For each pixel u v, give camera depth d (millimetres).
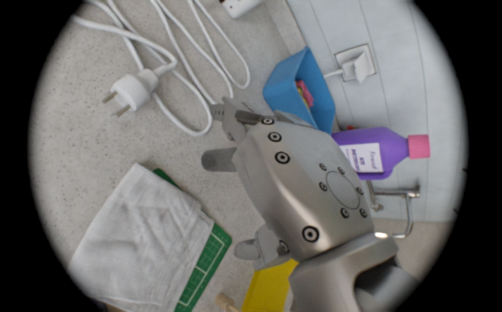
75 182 172
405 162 602
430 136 496
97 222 173
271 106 416
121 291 180
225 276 300
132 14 221
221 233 300
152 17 241
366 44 423
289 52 515
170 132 254
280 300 388
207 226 275
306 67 449
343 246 81
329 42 459
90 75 187
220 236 298
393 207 791
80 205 173
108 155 197
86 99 184
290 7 445
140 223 206
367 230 92
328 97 492
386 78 454
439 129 467
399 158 427
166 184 234
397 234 582
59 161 162
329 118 492
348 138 485
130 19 219
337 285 70
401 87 450
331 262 76
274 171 96
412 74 415
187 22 283
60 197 160
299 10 435
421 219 757
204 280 269
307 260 88
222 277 296
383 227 869
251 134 112
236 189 334
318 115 521
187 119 274
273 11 454
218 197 304
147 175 214
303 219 88
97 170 188
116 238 184
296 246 92
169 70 254
